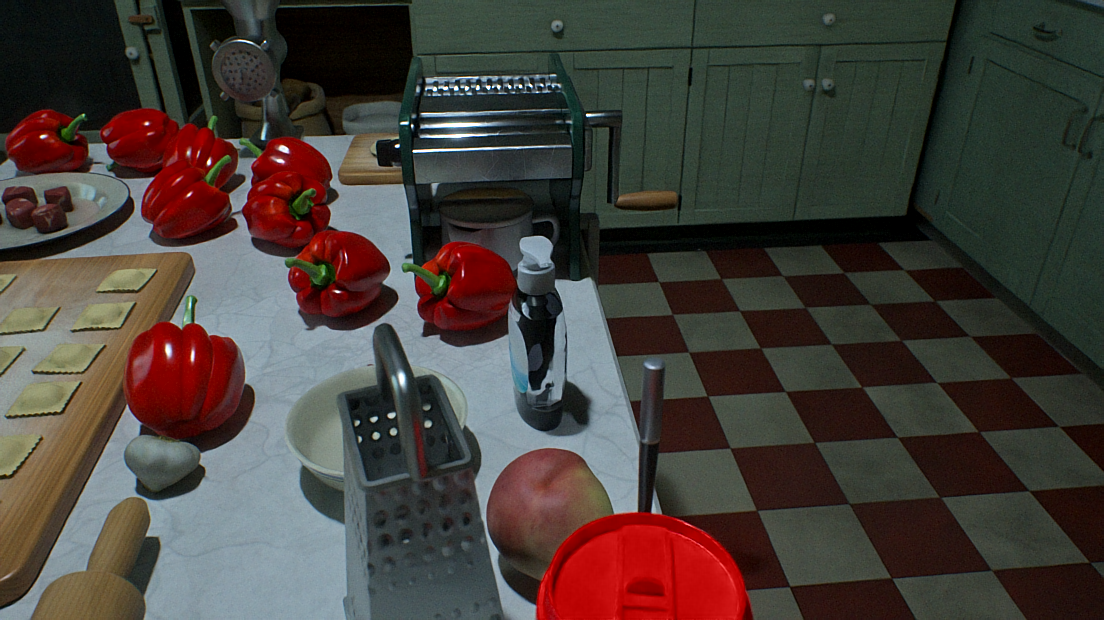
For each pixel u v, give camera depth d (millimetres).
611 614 329
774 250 2761
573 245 854
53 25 2244
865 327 2339
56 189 1017
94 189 1054
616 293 2512
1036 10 2151
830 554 1614
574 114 779
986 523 1685
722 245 2795
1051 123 2099
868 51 2458
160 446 581
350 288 765
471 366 733
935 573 1573
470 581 403
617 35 2363
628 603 331
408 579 389
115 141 1089
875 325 2348
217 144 1053
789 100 2519
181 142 1034
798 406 2024
